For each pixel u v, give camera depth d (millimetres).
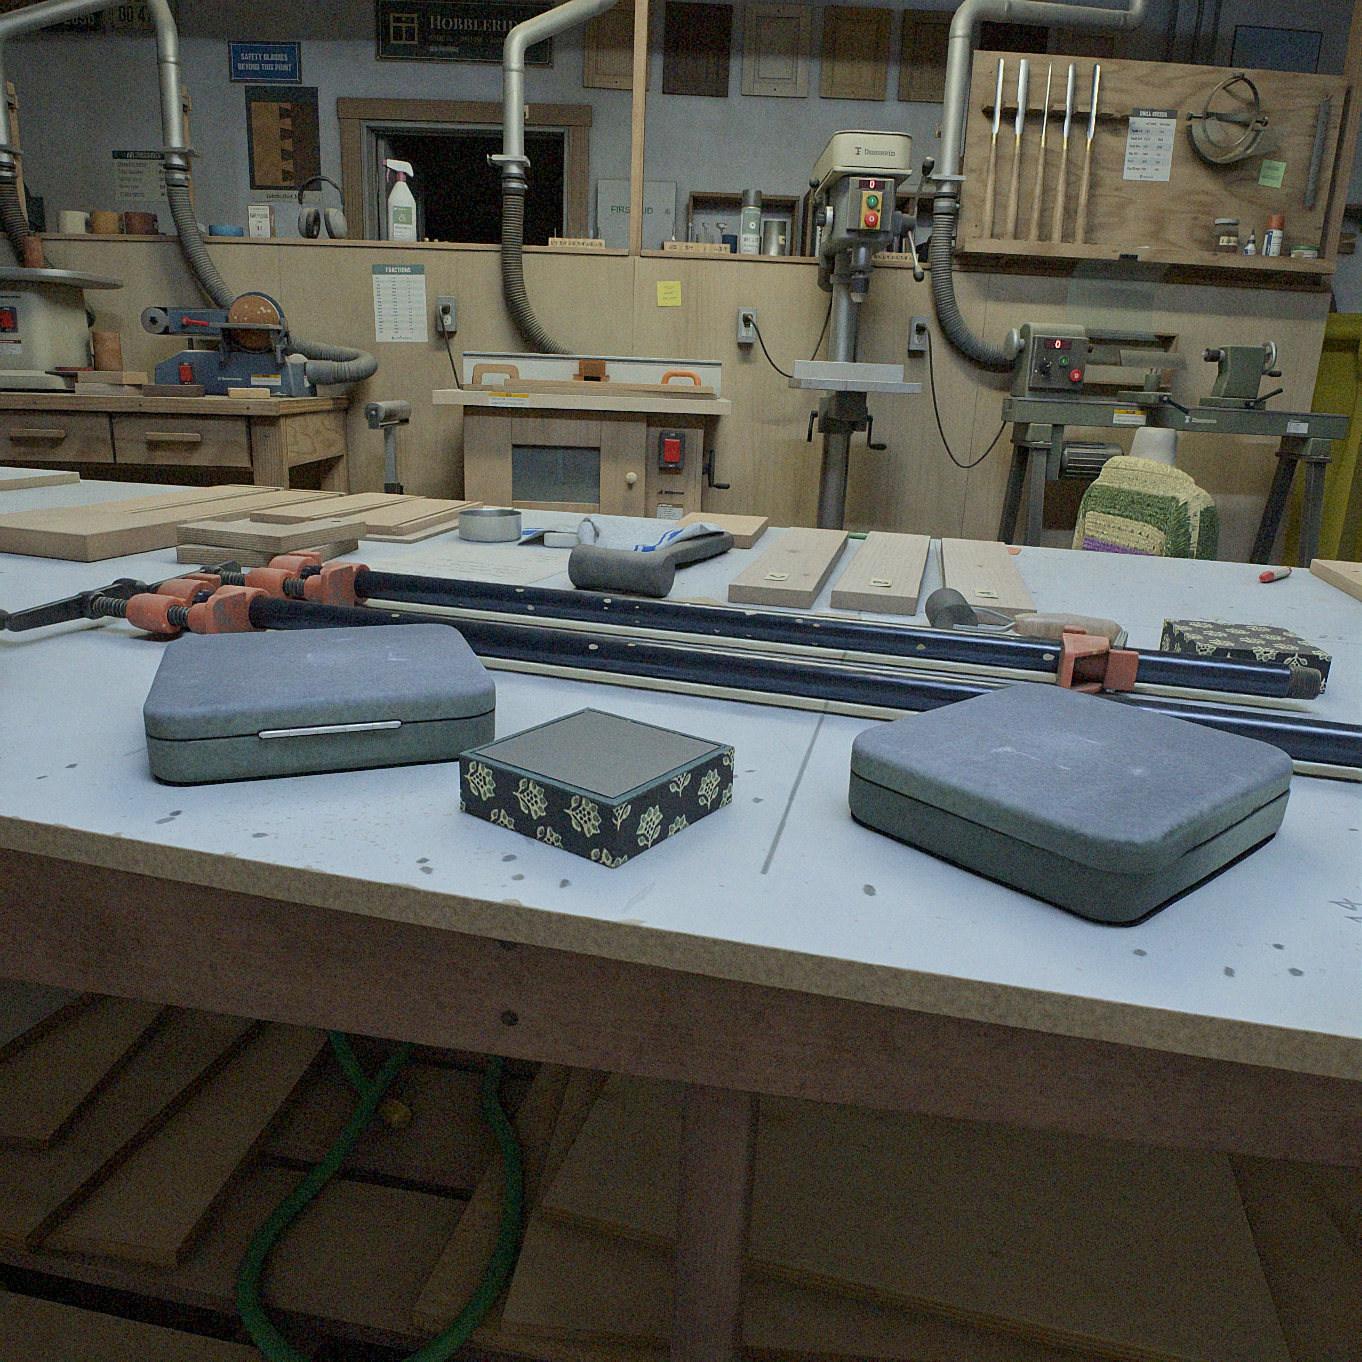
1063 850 437
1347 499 3704
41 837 494
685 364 3077
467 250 3260
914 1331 760
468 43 4564
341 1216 882
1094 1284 782
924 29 4547
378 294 3296
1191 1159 917
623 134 4678
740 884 461
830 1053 473
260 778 554
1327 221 3265
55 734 607
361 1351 1017
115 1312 1042
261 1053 1060
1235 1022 373
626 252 3256
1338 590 1263
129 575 1061
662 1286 792
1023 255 3175
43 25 3073
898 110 4650
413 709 571
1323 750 609
